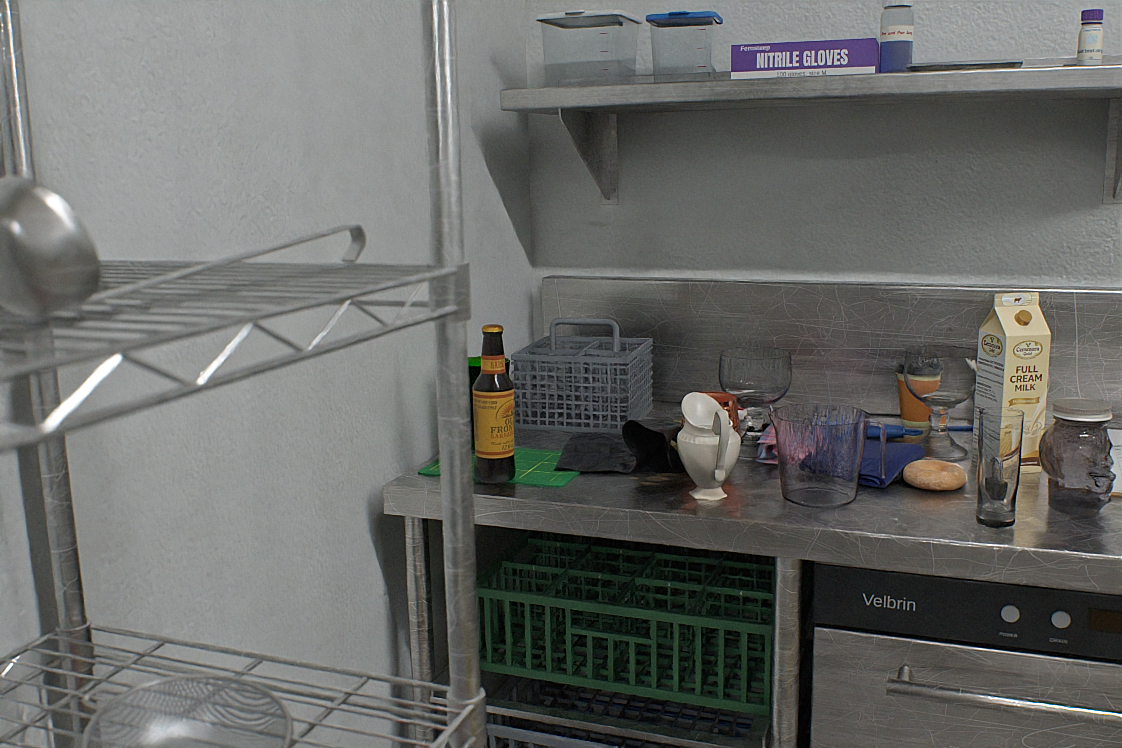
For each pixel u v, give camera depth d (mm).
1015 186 1849
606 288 2096
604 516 1474
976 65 1597
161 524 1208
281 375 1409
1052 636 1350
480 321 1981
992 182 1861
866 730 1459
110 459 1130
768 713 1590
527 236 2170
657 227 2090
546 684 2090
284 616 1442
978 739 1406
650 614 1627
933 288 1881
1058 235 1839
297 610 1471
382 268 817
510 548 1901
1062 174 1819
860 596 1429
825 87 1645
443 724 1920
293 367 1434
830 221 1971
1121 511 1403
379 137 1610
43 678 1057
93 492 1109
